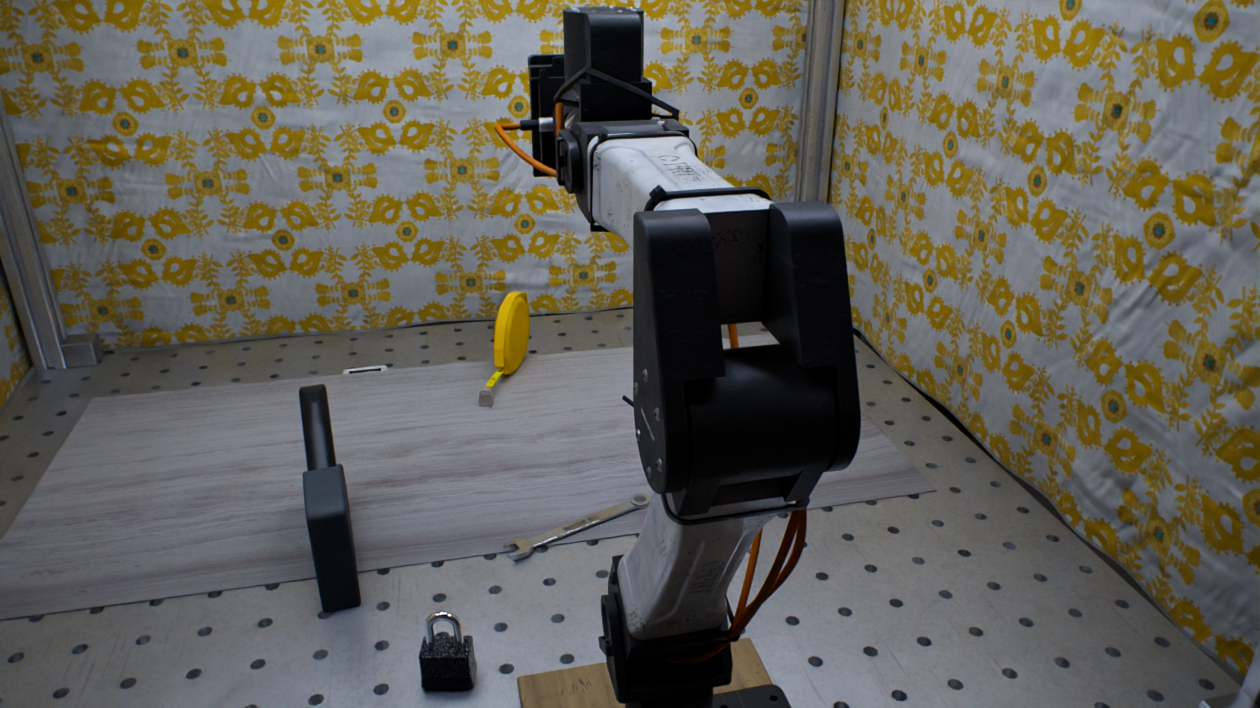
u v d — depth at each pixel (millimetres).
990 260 1037
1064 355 933
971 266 1081
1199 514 767
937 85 1102
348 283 1343
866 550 902
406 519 942
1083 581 859
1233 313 717
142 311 1296
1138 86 795
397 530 925
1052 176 916
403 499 975
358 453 1059
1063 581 859
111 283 1273
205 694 725
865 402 1184
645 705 619
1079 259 896
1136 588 2201
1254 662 674
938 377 1177
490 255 1380
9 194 1149
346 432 1103
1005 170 992
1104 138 846
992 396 1056
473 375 1245
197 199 1254
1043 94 916
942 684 741
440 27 1233
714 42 1326
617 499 978
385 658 764
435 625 801
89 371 1251
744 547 493
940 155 1114
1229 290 720
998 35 983
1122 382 846
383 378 1235
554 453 1063
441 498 977
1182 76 744
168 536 912
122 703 715
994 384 1049
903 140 1193
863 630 798
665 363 383
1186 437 779
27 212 1185
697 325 387
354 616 810
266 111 1224
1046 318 950
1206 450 755
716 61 1339
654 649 608
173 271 1282
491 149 1314
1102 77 839
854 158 1337
